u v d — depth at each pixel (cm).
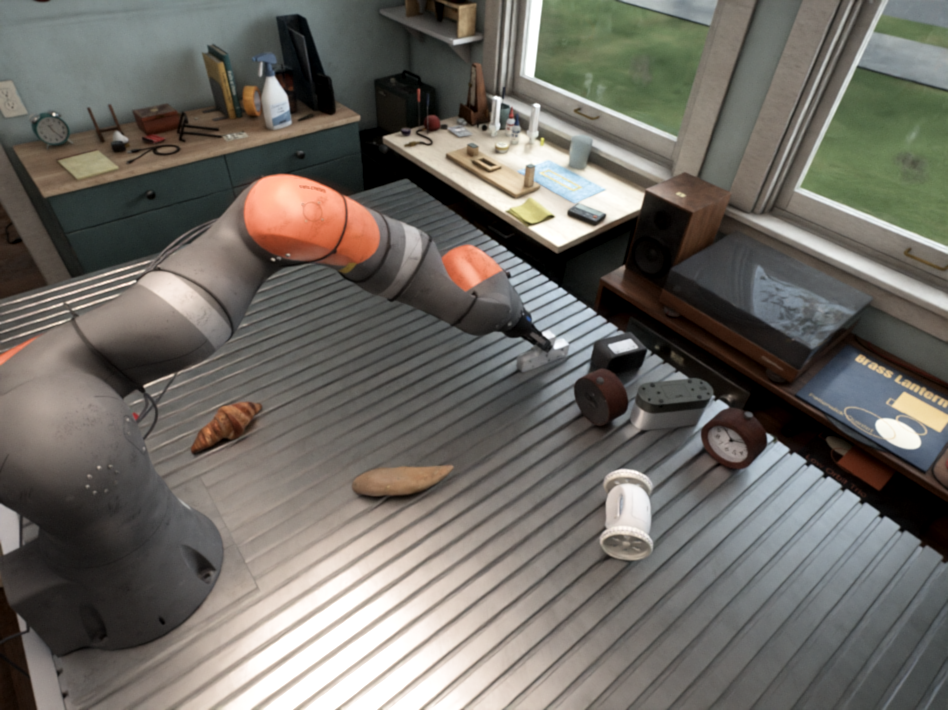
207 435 117.4
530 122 232.3
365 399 130.7
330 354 140.8
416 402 130.7
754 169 182.4
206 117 236.9
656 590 101.4
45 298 151.4
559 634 95.3
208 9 228.9
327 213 83.7
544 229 189.4
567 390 137.1
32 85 207.7
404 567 102.4
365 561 102.9
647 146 217.7
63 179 194.8
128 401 127.4
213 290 79.0
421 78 295.8
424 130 242.6
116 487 71.4
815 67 160.4
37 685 87.5
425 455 120.5
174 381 132.2
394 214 190.0
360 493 111.3
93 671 87.2
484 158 219.1
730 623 97.9
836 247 176.8
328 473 116.0
